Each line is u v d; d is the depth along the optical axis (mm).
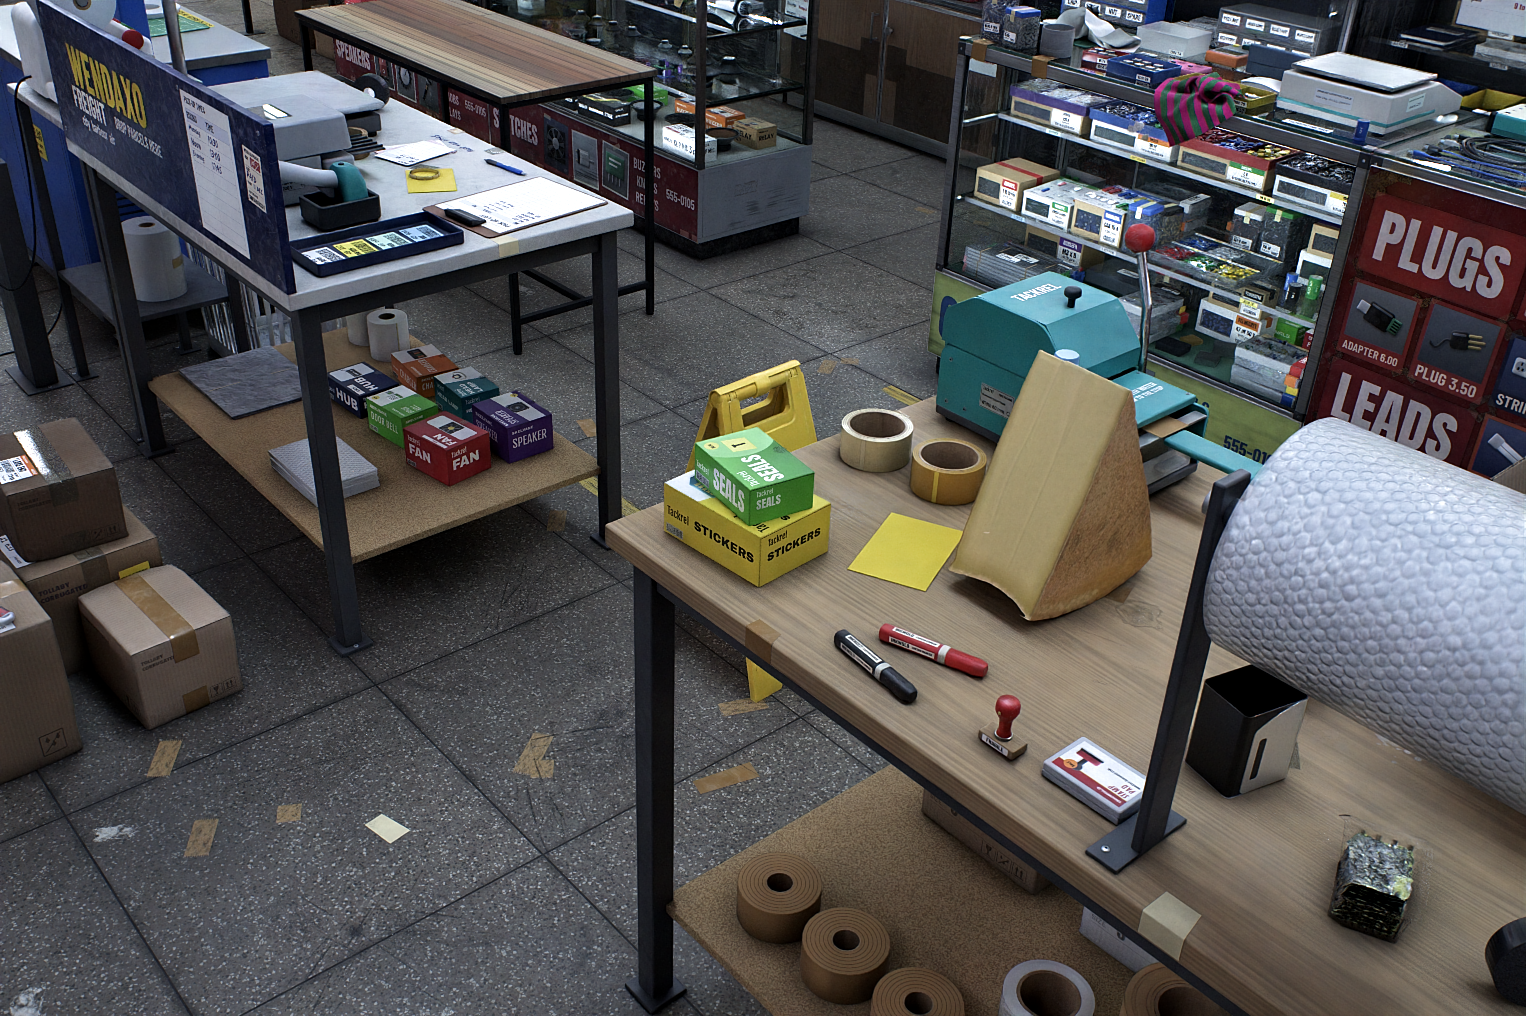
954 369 2042
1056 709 1535
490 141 5657
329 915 2370
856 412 2005
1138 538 1707
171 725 2762
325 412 2708
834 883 2195
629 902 2416
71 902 2376
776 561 1717
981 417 2031
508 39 4348
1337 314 3143
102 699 2821
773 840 2270
